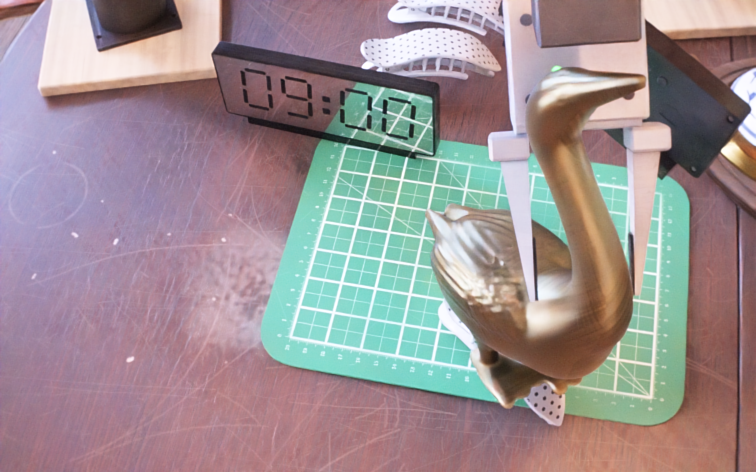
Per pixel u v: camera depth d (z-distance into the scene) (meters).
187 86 0.797
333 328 0.657
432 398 0.627
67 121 0.778
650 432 0.608
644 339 0.645
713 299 0.665
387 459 0.603
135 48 0.807
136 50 0.805
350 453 0.606
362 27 0.833
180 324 0.664
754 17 0.815
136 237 0.708
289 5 0.852
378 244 0.696
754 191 0.703
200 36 0.813
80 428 0.618
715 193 0.719
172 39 0.812
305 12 0.846
